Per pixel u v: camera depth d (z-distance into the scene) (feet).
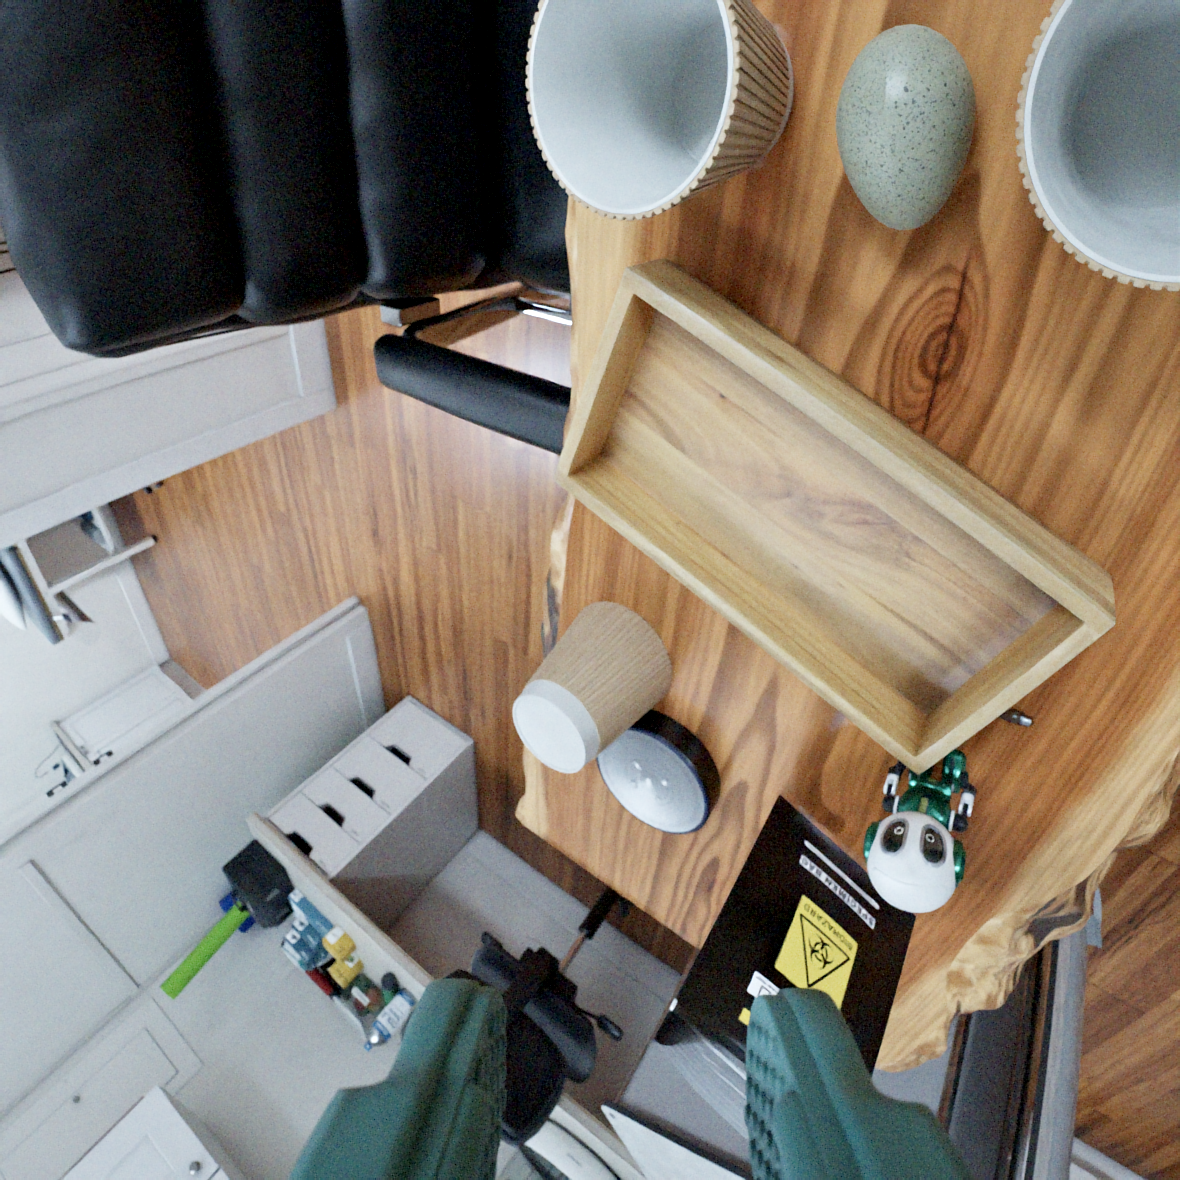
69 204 1.474
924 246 1.011
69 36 1.307
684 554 1.428
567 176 0.934
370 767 7.538
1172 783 1.203
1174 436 0.924
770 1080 0.253
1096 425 0.982
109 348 1.744
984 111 0.881
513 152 2.253
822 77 0.978
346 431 6.567
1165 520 0.981
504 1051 0.295
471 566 6.385
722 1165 2.418
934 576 1.220
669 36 1.012
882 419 1.113
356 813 7.061
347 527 7.427
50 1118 5.928
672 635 1.742
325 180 1.913
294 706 7.602
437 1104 0.213
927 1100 2.366
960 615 1.225
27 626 12.141
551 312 2.983
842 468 1.230
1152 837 1.276
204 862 7.230
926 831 1.181
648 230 1.266
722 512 1.432
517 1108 4.252
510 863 8.756
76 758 12.737
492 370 2.078
